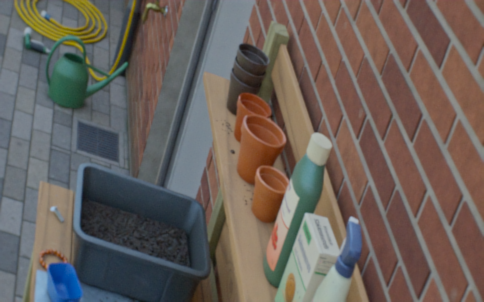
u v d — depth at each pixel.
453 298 1.390
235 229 1.926
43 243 2.325
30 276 2.567
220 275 2.520
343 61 2.030
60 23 5.425
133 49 5.222
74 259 2.264
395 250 1.622
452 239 1.433
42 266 2.248
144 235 2.398
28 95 4.663
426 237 1.513
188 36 4.054
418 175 1.580
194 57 4.047
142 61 4.793
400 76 1.723
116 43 5.532
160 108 4.183
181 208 2.512
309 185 1.743
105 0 5.939
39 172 4.196
